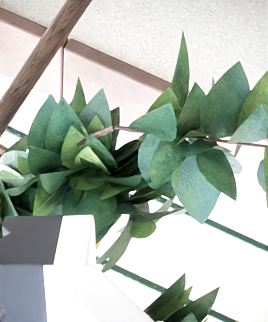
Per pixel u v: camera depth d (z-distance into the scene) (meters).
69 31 1.136
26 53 1.579
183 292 0.940
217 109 0.764
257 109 0.704
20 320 0.115
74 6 1.139
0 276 0.112
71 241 0.116
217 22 1.575
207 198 0.792
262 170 0.778
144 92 1.506
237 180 1.668
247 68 1.540
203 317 0.964
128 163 0.858
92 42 1.527
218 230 1.505
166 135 0.750
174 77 0.776
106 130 0.800
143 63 1.520
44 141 0.878
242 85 0.763
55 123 0.828
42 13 1.542
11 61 1.642
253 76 1.534
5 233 0.120
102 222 0.811
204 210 0.797
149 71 1.515
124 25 1.550
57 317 0.110
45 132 0.875
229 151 0.714
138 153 0.799
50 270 0.109
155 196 0.862
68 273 0.108
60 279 0.106
